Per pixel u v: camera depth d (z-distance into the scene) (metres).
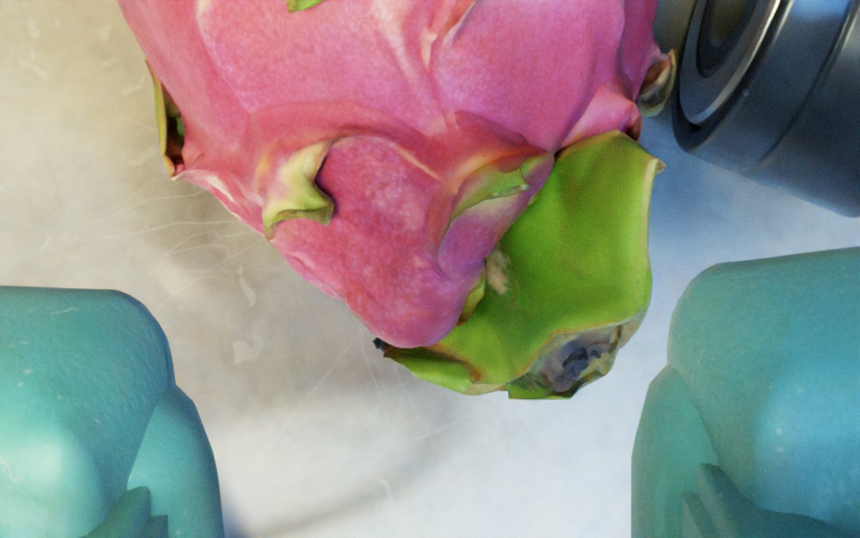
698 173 0.309
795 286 0.109
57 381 0.106
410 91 0.232
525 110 0.237
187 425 0.113
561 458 0.300
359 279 0.239
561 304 0.235
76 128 0.291
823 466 0.105
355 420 0.294
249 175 0.243
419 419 0.296
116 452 0.108
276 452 0.292
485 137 0.233
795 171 0.281
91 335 0.110
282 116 0.238
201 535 0.114
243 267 0.294
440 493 0.296
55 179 0.290
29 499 0.105
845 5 0.267
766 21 0.270
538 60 0.236
